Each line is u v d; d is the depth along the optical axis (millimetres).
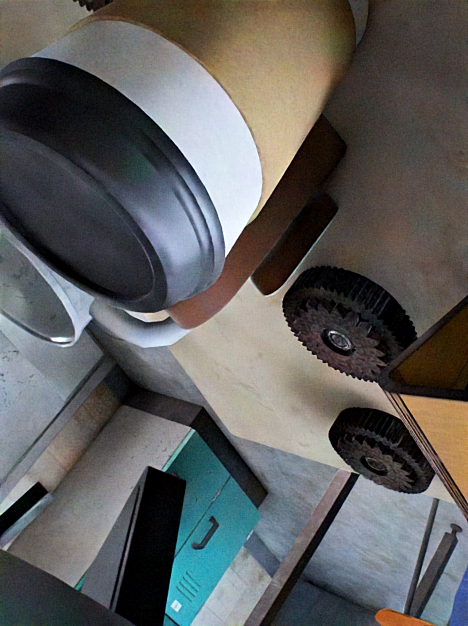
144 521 63
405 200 249
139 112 134
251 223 210
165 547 62
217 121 146
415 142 227
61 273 180
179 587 2693
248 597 3726
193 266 152
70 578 2397
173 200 140
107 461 2750
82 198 146
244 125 152
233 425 508
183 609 2726
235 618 3670
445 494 400
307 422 433
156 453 2660
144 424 2811
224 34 151
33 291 325
